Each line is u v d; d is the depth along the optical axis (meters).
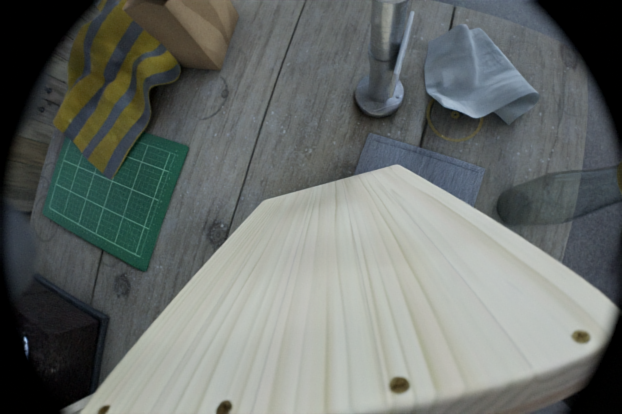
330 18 0.406
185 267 0.424
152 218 0.434
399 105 0.373
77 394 0.401
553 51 0.347
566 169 0.340
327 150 0.396
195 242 0.423
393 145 0.378
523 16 1.183
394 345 0.087
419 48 0.382
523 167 0.351
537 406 0.064
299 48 0.411
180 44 0.380
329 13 0.407
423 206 0.195
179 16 0.311
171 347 0.118
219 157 0.424
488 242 0.126
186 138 0.435
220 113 0.428
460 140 0.366
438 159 0.367
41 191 0.490
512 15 1.193
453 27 0.374
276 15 0.422
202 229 0.422
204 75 0.437
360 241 0.169
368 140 0.384
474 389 0.065
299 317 0.115
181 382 0.096
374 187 0.285
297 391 0.080
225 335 0.117
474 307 0.091
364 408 0.069
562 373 0.061
